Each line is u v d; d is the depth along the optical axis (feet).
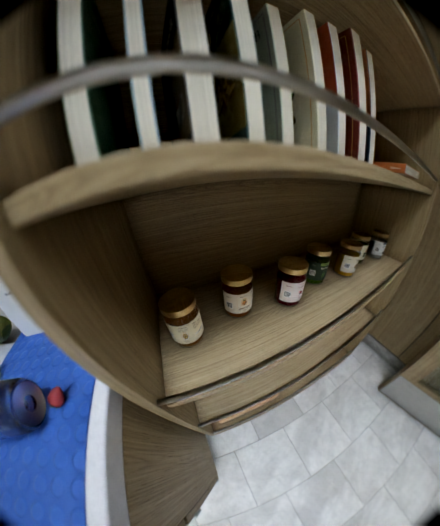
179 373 0.850
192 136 0.408
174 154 0.218
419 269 1.640
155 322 1.130
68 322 0.280
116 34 0.300
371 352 2.695
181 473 0.626
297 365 1.651
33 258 0.214
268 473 1.402
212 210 1.285
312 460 1.405
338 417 1.862
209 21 0.252
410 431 1.034
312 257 1.381
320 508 0.727
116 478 0.251
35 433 0.262
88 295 0.397
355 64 0.296
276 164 0.278
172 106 0.514
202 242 1.399
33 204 0.167
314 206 1.626
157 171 0.223
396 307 2.153
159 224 1.196
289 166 0.288
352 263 1.306
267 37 0.266
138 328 0.740
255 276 1.659
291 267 1.050
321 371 2.443
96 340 0.368
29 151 0.189
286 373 1.596
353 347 2.460
